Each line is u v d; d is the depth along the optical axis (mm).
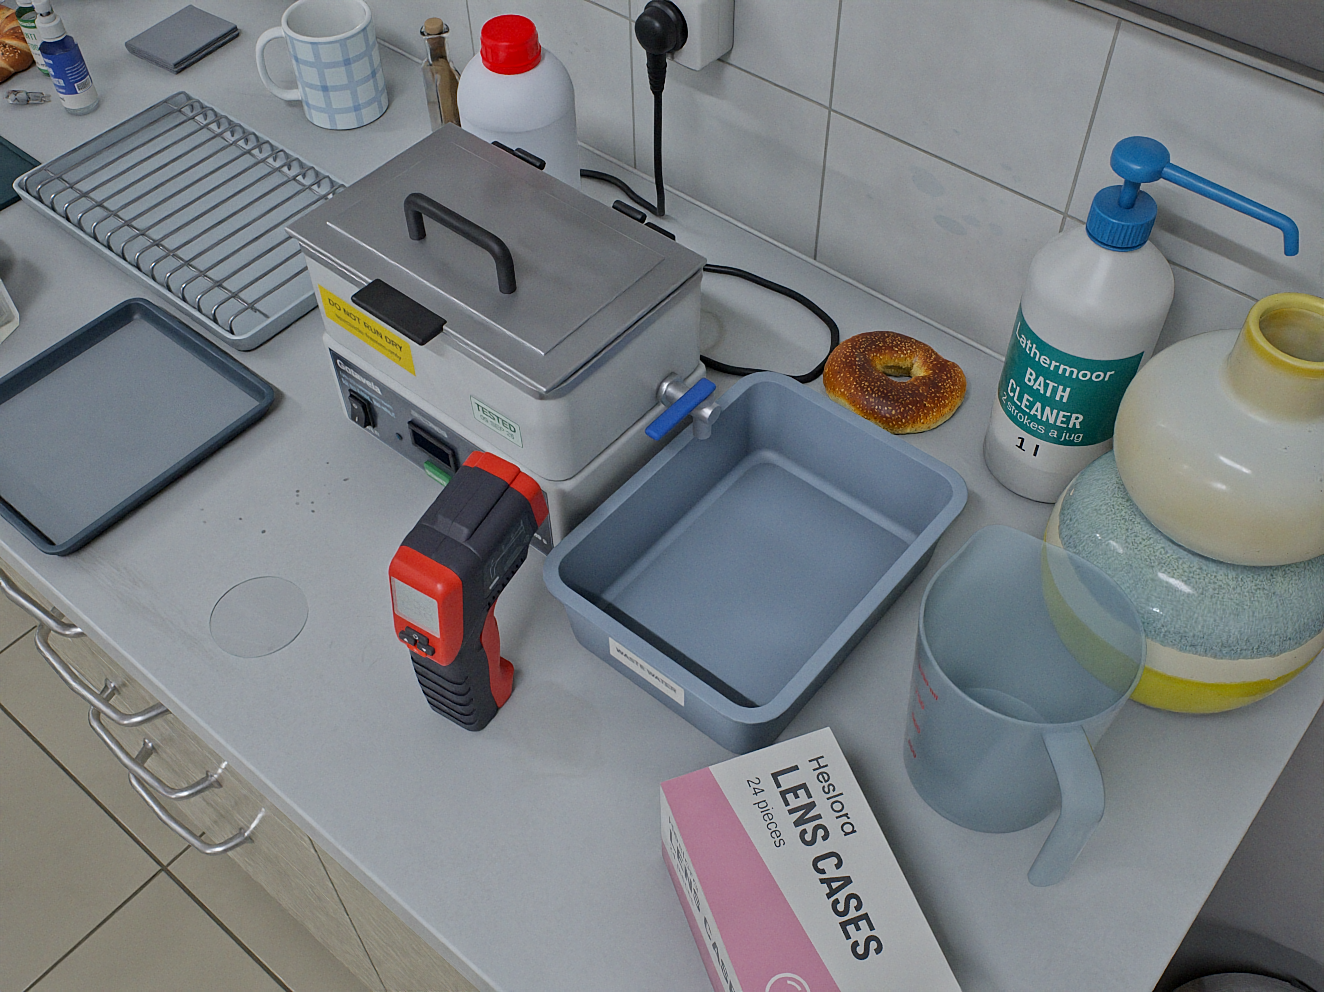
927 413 978
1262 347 651
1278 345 696
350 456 982
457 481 747
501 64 924
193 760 1257
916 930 657
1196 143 820
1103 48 822
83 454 979
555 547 835
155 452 980
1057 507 818
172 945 1640
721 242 1134
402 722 838
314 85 1207
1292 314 679
